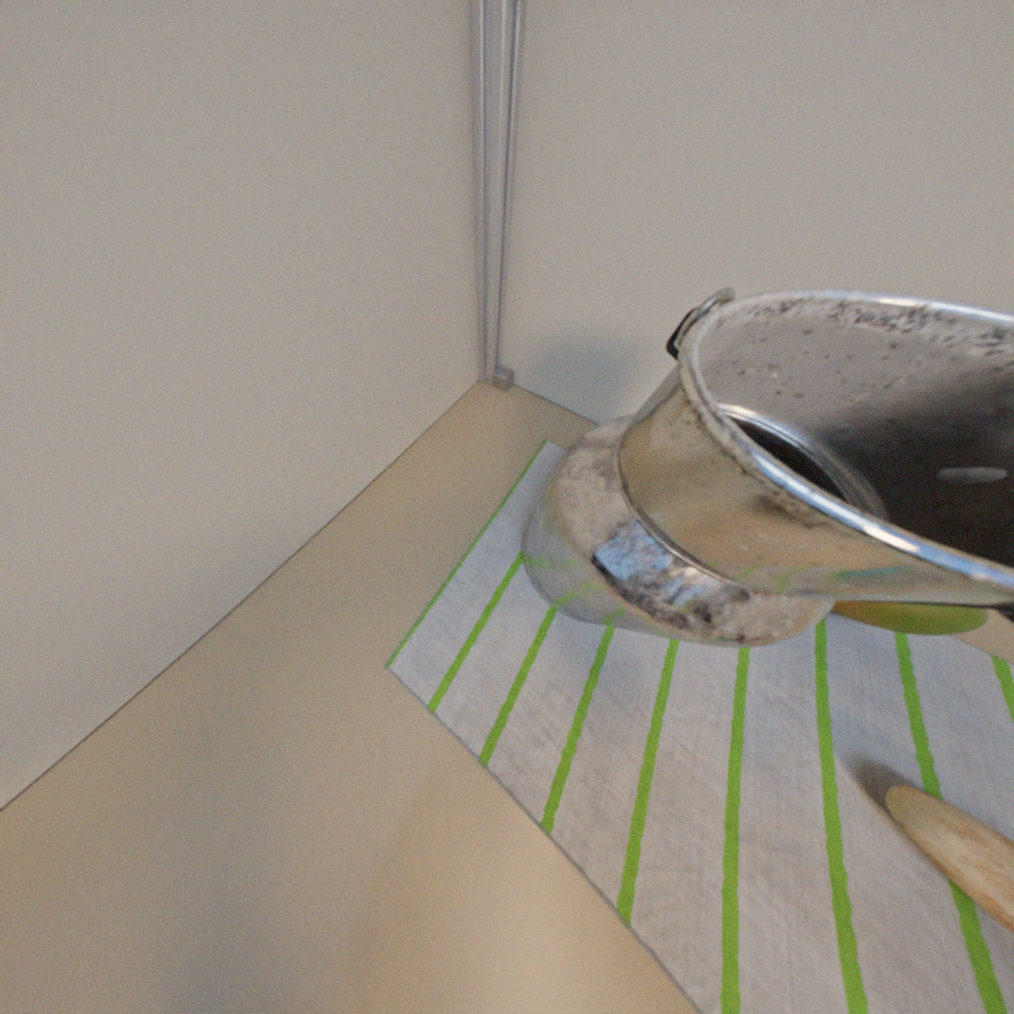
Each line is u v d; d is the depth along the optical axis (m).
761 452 0.082
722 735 0.293
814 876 0.256
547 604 0.348
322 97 0.189
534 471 0.452
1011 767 0.300
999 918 0.236
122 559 0.224
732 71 0.214
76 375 0.164
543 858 0.250
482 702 0.297
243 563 0.314
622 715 0.296
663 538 0.141
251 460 0.259
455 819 0.259
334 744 0.281
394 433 0.417
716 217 0.258
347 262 0.241
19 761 0.255
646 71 0.230
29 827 0.262
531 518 0.330
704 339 0.135
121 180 0.148
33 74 0.128
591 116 0.258
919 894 0.258
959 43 0.183
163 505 0.224
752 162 0.231
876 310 0.130
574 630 0.334
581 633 0.332
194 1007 0.223
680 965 0.232
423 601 0.346
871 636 0.347
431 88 0.238
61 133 0.135
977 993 0.242
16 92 0.127
